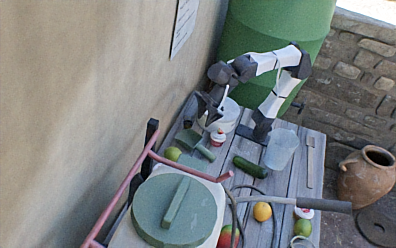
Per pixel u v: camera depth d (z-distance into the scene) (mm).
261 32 1735
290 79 1498
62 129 705
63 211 850
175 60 1367
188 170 905
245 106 2011
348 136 2548
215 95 1388
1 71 495
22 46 518
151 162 1062
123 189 813
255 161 1603
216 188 907
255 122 1630
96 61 746
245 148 1652
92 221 1076
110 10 734
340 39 2214
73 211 908
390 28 2109
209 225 773
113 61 828
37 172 673
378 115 2425
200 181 912
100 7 691
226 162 1567
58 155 727
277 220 1398
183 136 1602
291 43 1458
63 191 810
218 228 845
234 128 1738
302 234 1323
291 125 1832
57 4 562
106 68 804
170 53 1266
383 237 2368
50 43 576
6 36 483
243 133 1707
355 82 2345
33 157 642
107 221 1227
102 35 734
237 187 1467
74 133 760
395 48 2152
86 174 902
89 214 1029
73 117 731
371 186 2293
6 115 535
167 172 915
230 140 1673
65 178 796
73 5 604
